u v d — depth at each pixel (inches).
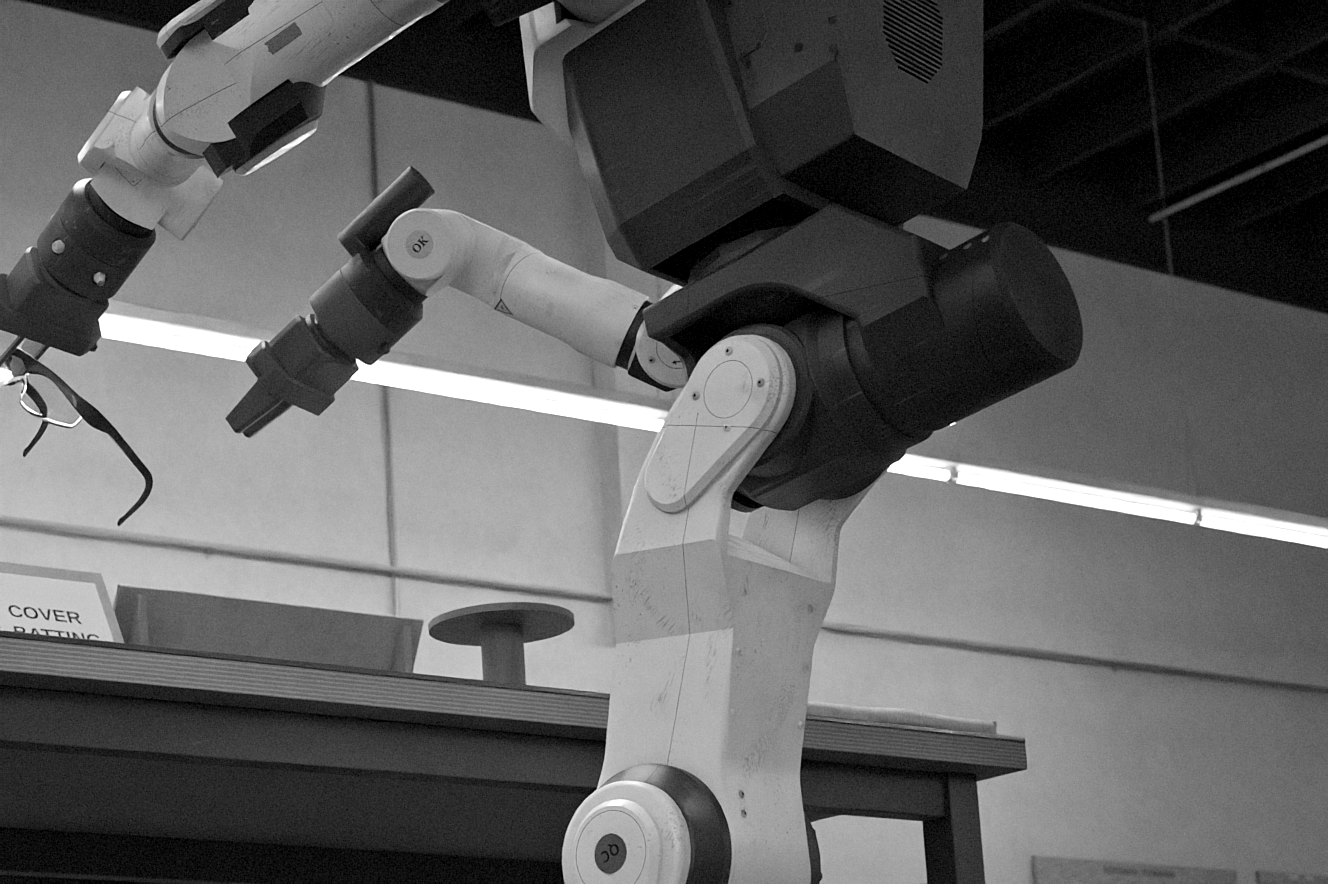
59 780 104.55
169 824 115.40
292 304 353.71
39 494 329.29
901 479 407.58
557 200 380.69
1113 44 385.87
